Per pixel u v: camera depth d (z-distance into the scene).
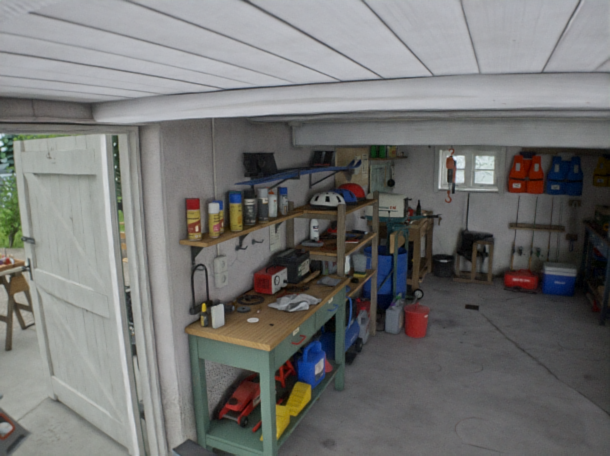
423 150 5.882
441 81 1.078
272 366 2.055
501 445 2.445
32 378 3.171
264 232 2.891
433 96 1.100
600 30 0.599
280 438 2.257
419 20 0.601
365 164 4.827
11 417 2.439
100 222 2.112
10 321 3.602
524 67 0.930
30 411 2.745
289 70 1.012
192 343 2.194
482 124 2.619
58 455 2.336
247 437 2.263
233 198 2.286
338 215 2.990
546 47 0.733
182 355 2.181
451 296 5.047
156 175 1.987
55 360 2.775
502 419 2.696
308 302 2.468
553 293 5.014
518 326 4.147
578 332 3.950
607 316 4.301
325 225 3.902
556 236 5.379
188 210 2.067
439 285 5.459
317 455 2.417
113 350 2.292
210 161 2.296
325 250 3.197
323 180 3.783
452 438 2.534
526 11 0.539
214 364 2.451
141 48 0.745
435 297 5.024
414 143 2.811
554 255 5.427
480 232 5.759
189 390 2.244
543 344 3.737
